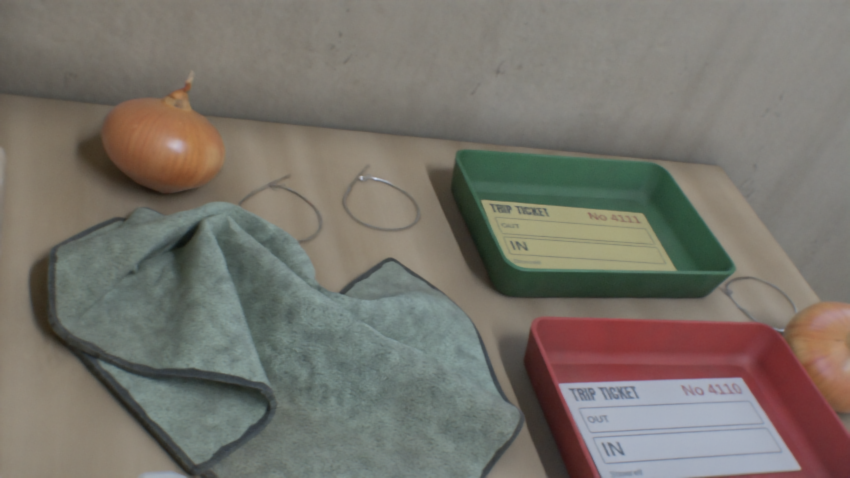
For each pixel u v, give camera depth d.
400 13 0.717
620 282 0.688
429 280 0.663
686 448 0.607
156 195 0.645
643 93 0.832
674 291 0.717
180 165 0.607
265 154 0.715
